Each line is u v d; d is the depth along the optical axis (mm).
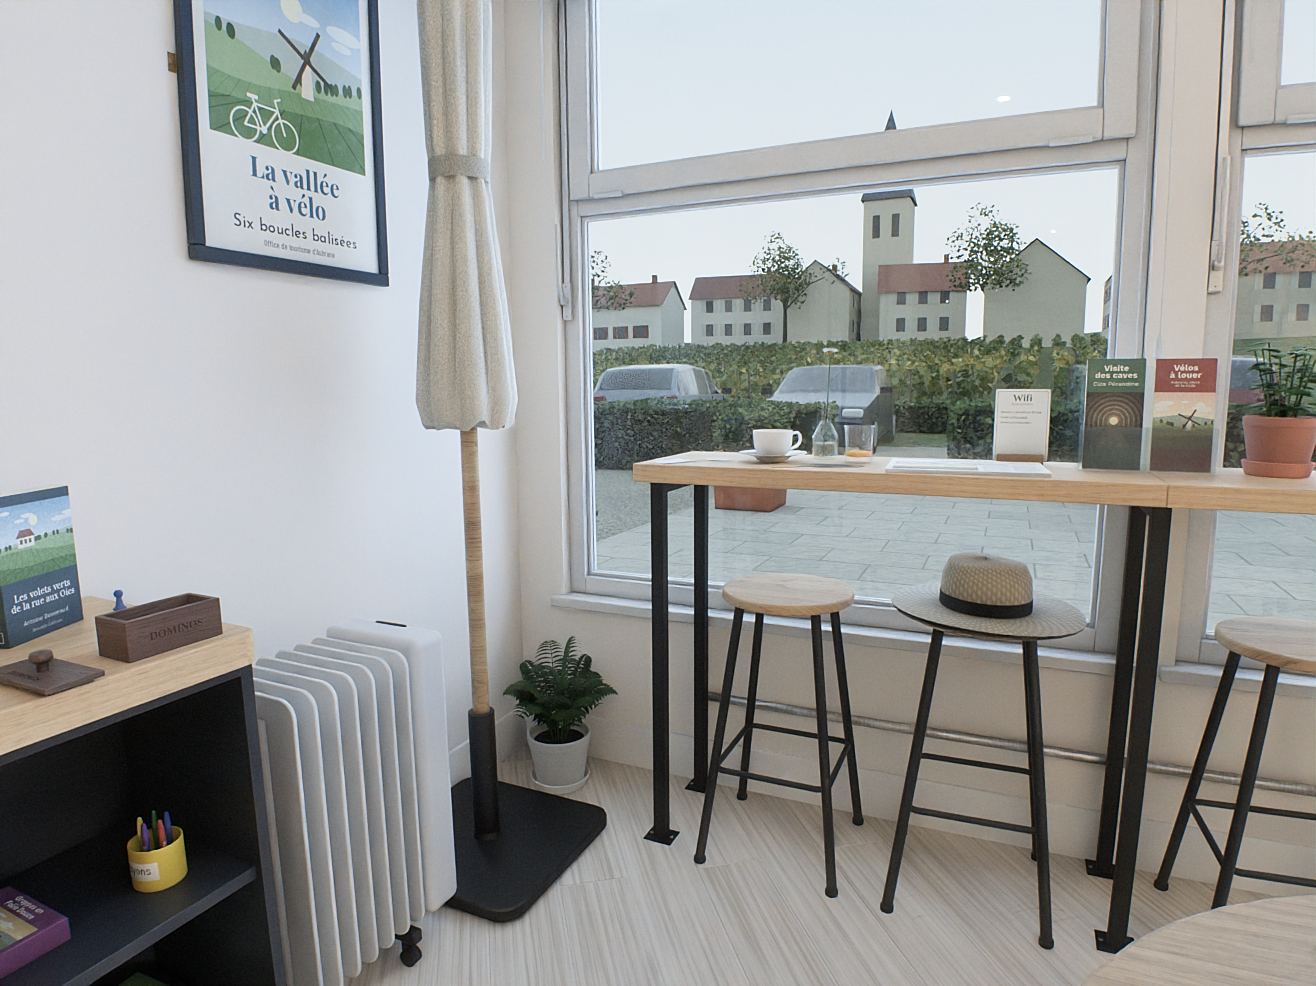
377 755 1295
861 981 1371
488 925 1532
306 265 1514
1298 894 1540
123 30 1184
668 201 1975
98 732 1142
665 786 1809
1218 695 1468
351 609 1697
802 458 1771
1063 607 1527
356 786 1268
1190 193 1478
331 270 1571
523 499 2245
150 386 1266
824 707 1611
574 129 2035
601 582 2212
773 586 1742
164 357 1285
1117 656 1599
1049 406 1570
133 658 896
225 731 1061
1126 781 1385
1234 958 410
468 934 1504
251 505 1455
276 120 1439
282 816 1175
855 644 1887
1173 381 1411
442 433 1941
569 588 2255
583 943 1479
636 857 1758
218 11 1315
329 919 1224
